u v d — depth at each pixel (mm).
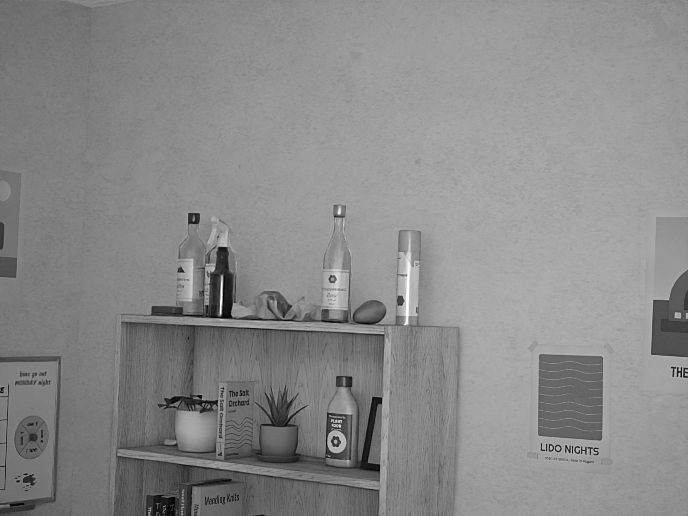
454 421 3380
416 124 3525
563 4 3290
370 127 3610
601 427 3178
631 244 3157
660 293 3108
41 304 4109
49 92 4128
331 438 3410
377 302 3327
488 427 3357
